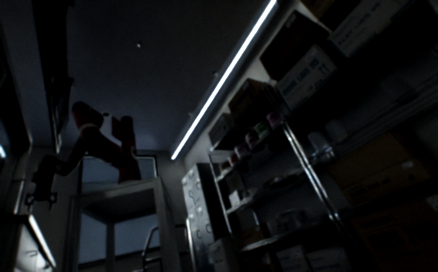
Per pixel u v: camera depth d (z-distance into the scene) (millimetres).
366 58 1365
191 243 2999
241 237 2181
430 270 950
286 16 2327
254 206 2587
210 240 2569
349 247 1231
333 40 1433
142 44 2367
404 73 1417
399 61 1444
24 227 918
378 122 1528
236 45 2725
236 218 2827
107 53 2355
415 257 995
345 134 1285
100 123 1500
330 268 1354
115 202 1111
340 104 1768
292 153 2153
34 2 1232
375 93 1555
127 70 2602
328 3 1450
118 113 3175
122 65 2527
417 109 1277
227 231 2649
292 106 1680
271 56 1886
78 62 2352
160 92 3049
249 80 2189
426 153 1206
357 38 1301
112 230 1264
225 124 2491
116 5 1990
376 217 1136
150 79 2809
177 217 3762
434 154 1272
